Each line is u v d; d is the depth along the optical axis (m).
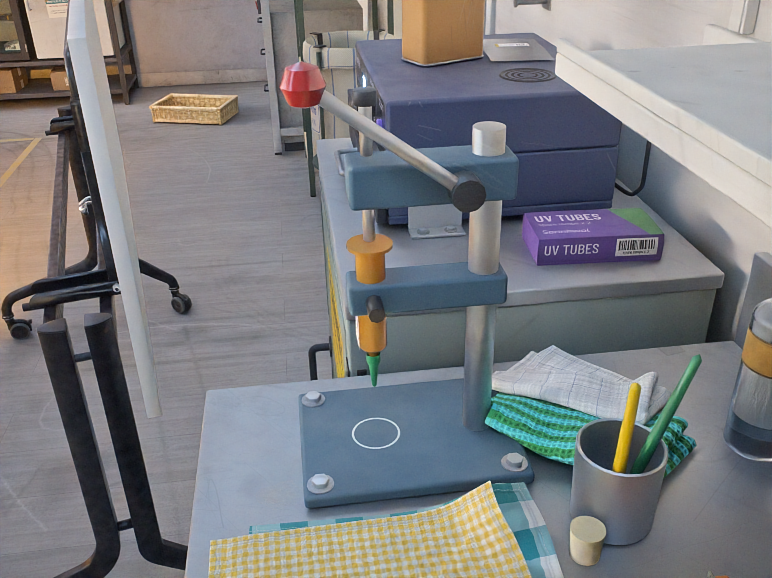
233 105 4.742
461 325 0.869
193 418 2.140
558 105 0.945
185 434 2.080
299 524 0.634
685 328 0.914
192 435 2.076
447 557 0.599
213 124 4.609
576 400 0.719
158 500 1.864
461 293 0.636
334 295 1.121
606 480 0.579
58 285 1.317
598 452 0.643
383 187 0.579
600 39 1.249
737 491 0.660
